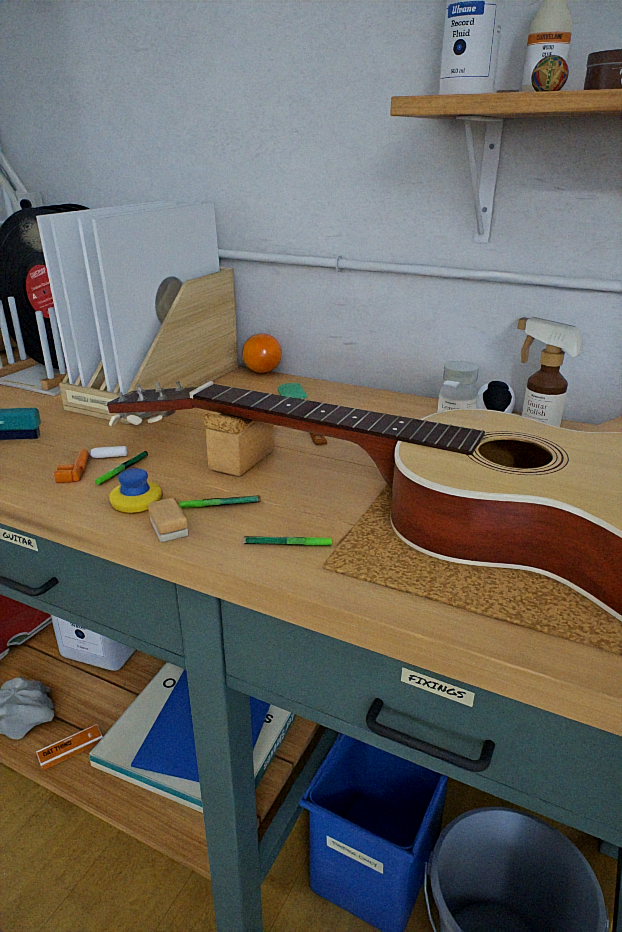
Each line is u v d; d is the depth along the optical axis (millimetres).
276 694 782
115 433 1039
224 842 977
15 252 1244
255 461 931
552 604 647
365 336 1214
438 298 1122
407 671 664
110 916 1231
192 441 1010
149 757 1263
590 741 595
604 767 600
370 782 1417
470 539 692
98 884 1284
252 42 1088
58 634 1515
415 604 655
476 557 700
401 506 736
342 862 1173
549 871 1153
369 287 1171
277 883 1284
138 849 1347
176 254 1120
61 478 887
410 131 1032
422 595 663
